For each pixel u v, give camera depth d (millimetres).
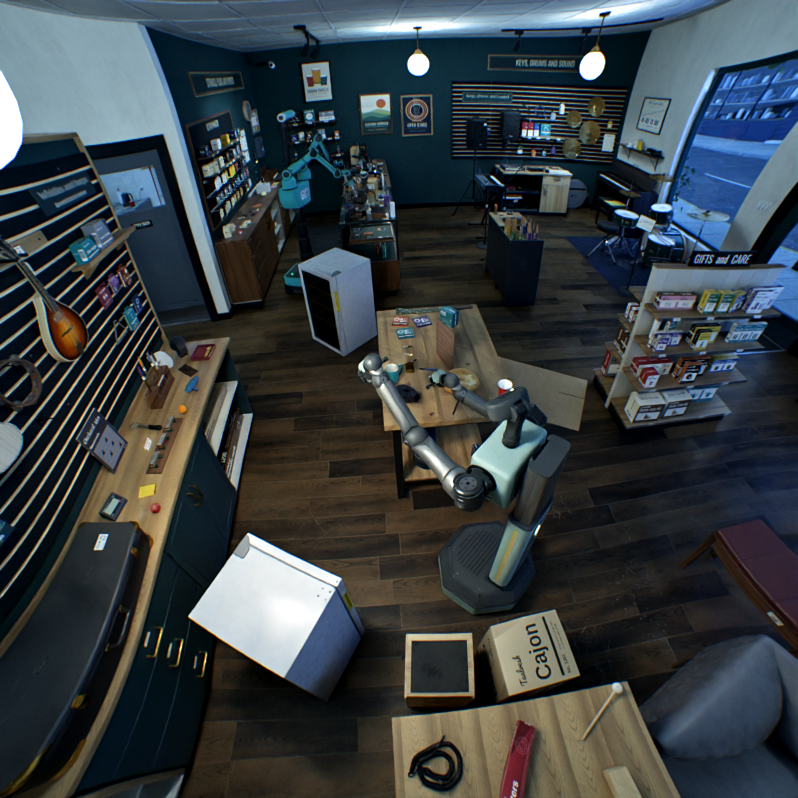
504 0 2546
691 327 2614
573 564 2348
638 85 5527
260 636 1372
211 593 1495
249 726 1751
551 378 3603
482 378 2461
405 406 1693
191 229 3828
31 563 1415
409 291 4826
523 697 1760
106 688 1202
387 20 3230
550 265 5259
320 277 3478
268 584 1533
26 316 1486
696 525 2427
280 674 1267
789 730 1287
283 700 1846
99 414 1932
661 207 4928
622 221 5074
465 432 2932
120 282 2193
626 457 2918
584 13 3314
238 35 3411
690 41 4637
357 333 3940
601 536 2467
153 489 1862
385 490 2853
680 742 1158
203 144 3692
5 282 1404
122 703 1244
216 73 3988
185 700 1598
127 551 1458
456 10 2851
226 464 2791
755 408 3181
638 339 2730
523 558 1946
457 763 1058
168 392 2407
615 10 3342
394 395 1676
